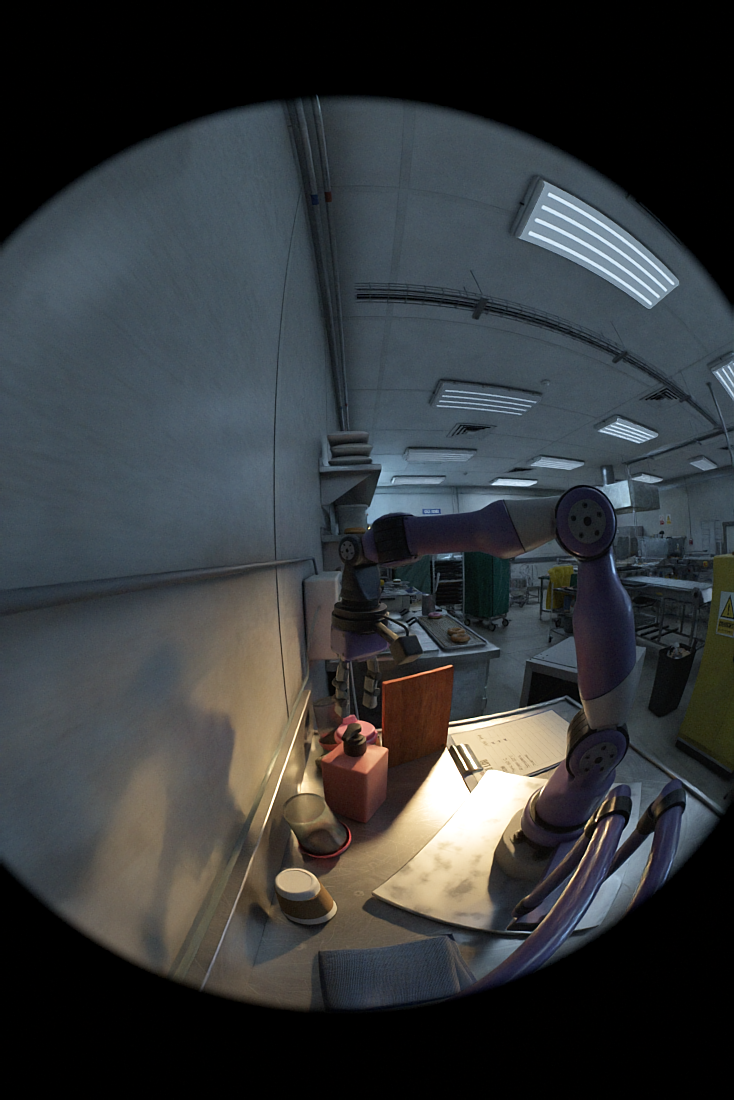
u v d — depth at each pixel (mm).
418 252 1078
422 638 1411
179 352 192
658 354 1093
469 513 289
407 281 1363
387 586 3831
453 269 1181
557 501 226
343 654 365
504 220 633
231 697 296
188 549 238
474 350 2096
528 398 2671
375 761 390
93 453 122
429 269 1220
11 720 50
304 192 597
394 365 2480
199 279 185
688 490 3915
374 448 5011
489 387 2655
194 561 248
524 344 1843
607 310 1003
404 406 3385
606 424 2836
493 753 505
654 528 5585
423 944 88
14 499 70
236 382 330
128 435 151
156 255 111
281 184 305
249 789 289
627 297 734
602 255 482
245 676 346
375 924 142
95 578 128
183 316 182
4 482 63
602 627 193
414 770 504
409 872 230
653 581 2199
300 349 793
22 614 74
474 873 200
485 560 4635
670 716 1017
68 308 65
